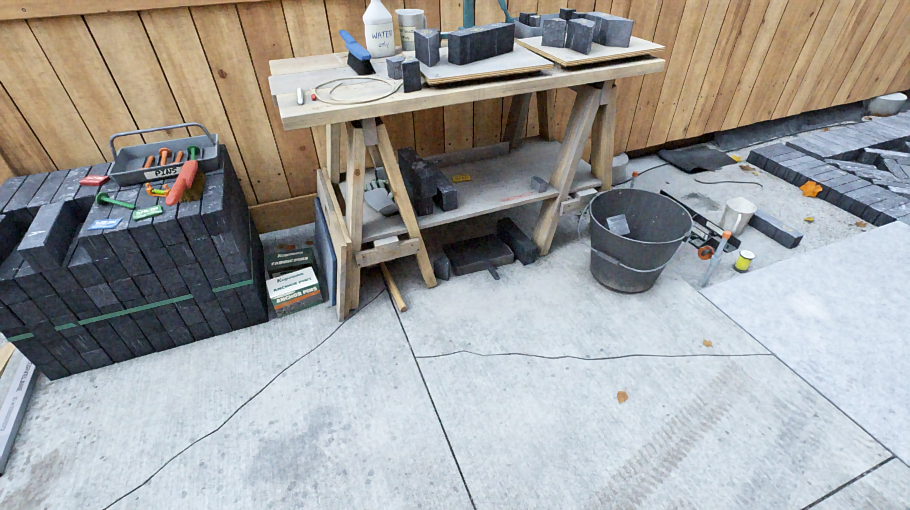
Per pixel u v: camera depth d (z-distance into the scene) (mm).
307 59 1489
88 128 1452
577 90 1557
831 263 1767
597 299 1623
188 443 1207
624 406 1281
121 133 1354
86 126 1450
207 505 1083
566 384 1341
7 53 1273
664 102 2354
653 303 1604
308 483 1121
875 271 1726
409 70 1184
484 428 1232
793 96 2732
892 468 1132
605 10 1909
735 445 1186
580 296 1637
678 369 1379
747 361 1400
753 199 2296
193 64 1459
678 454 1168
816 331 1491
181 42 1412
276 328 1531
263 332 1517
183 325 1432
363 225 1495
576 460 1159
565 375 1367
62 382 1367
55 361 1337
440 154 1910
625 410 1271
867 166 2397
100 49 1346
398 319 1560
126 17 1325
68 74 1352
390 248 1464
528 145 1970
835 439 1195
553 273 1739
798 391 1313
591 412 1267
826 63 2669
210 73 1491
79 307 1266
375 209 1558
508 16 1575
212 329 1485
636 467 1143
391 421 1252
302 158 1783
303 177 1832
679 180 2460
